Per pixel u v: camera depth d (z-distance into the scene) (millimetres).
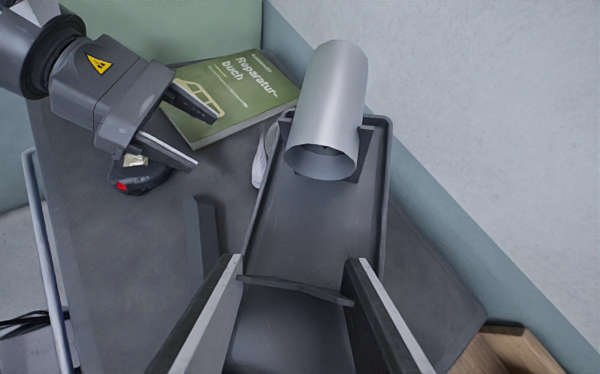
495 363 338
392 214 373
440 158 316
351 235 134
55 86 175
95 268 254
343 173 111
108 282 250
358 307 72
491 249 308
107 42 211
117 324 234
